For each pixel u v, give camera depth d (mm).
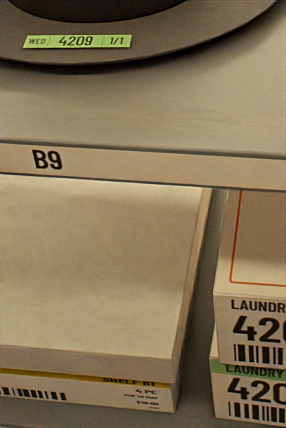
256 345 569
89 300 647
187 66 510
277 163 435
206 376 672
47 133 459
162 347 604
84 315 634
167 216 723
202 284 756
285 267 559
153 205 736
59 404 658
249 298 541
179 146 442
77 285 661
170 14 552
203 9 553
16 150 462
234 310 550
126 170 457
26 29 544
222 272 559
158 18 548
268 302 540
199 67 508
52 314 637
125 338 613
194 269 708
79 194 755
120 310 636
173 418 641
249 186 449
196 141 445
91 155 454
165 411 644
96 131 458
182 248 689
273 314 546
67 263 682
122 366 610
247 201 618
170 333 615
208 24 531
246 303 544
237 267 562
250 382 602
